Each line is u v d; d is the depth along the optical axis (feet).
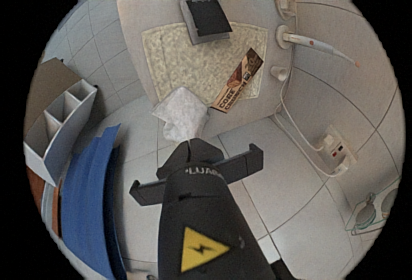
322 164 0.846
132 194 0.271
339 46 0.248
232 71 0.771
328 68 0.490
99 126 2.290
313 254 0.272
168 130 0.960
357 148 0.387
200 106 0.711
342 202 0.463
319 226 0.447
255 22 0.497
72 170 0.848
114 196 0.880
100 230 0.358
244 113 1.177
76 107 0.991
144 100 2.558
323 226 0.424
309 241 0.394
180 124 0.595
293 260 0.326
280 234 0.550
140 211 0.793
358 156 0.373
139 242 0.556
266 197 0.804
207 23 0.382
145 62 0.509
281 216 0.657
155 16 0.313
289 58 0.807
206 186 0.202
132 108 2.398
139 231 0.642
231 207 0.169
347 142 0.497
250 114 1.223
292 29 0.544
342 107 0.501
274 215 0.681
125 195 0.904
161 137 1.465
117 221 0.666
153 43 0.436
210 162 0.339
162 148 1.339
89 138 1.981
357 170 0.373
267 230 0.613
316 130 0.910
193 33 0.456
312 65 0.649
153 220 0.741
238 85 0.815
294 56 0.798
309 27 0.397
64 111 0.830
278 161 1.010
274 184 0.866
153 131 1.583
